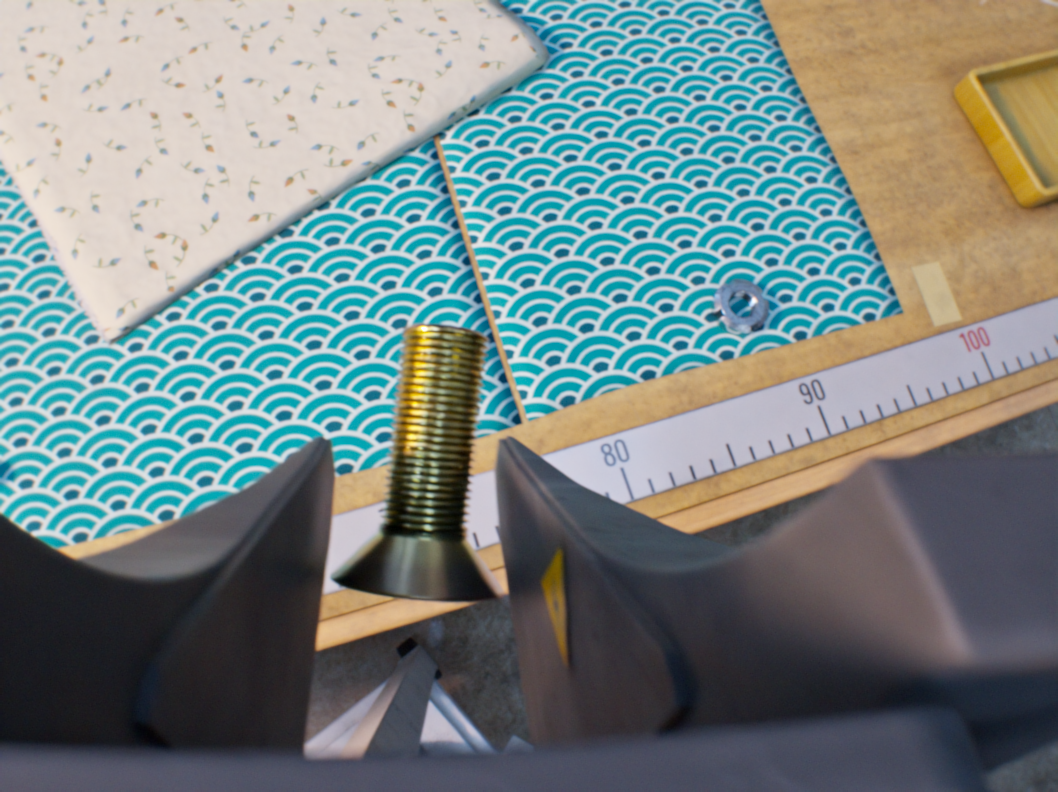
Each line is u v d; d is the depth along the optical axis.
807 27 0.418
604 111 0.390
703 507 0.344
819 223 0.385
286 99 0.374
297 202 0.360
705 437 0.351
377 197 0.368
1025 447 1.228
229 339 0.344
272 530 0.088
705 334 0.364
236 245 0.354
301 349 0.346
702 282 0.371
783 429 0.355
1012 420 1.238
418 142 0.374
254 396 0.339
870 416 0.360
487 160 0.377
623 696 0.067
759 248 0.378
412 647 1.013
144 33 0.378
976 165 0.405
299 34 0.385
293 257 0.357
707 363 0.361
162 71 0.373
